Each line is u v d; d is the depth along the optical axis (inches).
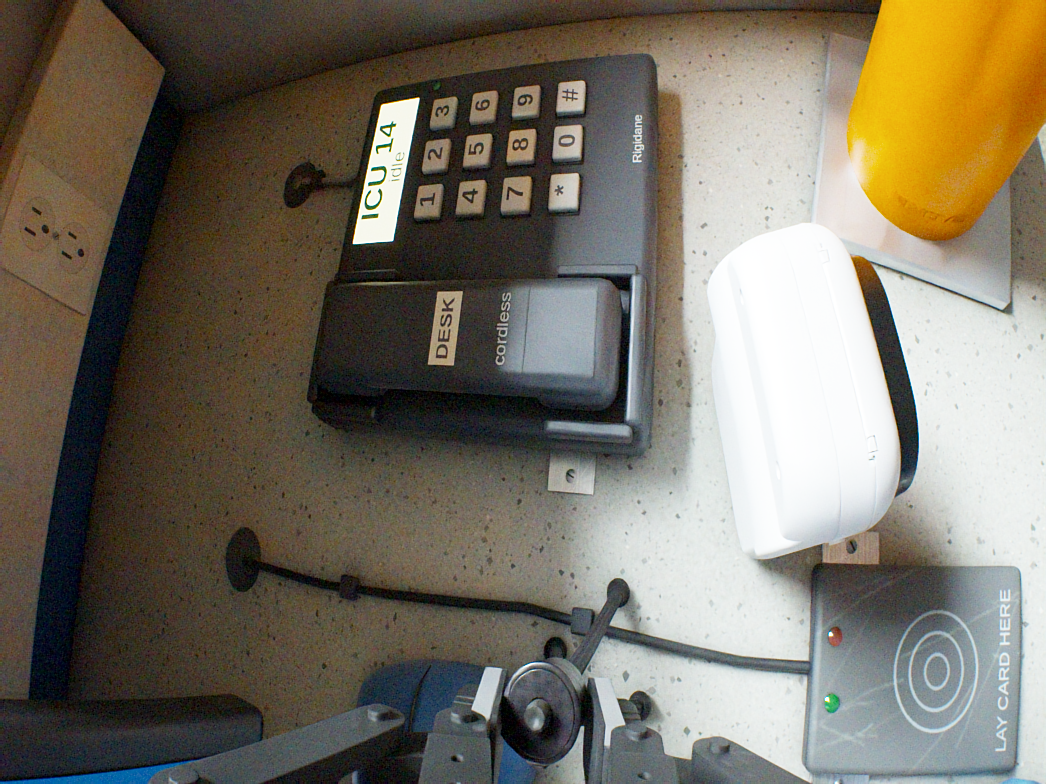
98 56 13.51
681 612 9.82
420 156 12.84
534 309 9.79
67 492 14.79
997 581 7.58
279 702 11.79
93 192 13.92
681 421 10.70
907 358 9.53
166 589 13.66
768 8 12.44
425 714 9.41
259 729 6.57
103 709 4.82
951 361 9.21
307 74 16.98
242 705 6.56
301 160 15.89
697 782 3.97
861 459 5.21
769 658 8.95
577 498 10.96
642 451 10.20
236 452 13.93
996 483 8.39
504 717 5.24
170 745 5.25
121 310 16.89
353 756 3.72
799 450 5.46
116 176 14.70
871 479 5.20
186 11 14.51
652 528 10.37
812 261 5.84
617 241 10.76
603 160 11.30
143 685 13.17
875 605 8.28
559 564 10.74
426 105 13.22
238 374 14.58
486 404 10.75
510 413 10.56
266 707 11.86
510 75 12.65
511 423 10.53
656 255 10.84
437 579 11.41
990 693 7.17
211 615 12.97
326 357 10.94
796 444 5.49
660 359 11.13
